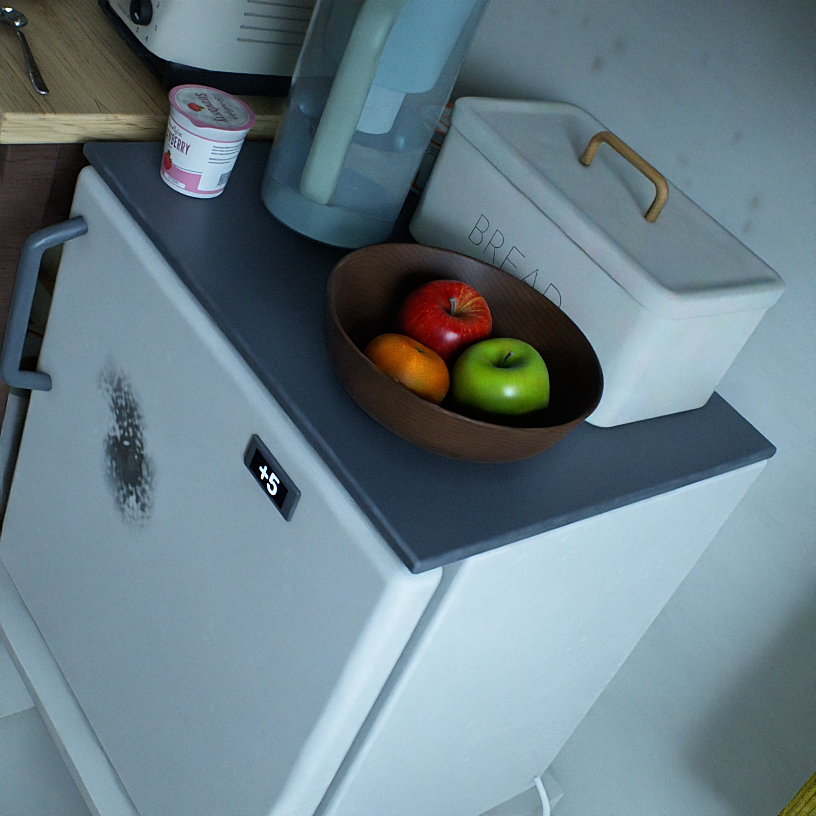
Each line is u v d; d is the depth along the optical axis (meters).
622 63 1.107
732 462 0.920
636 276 0.825
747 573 1.087
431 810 1.070
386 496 0.742
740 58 1.014
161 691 0.973
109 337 0.949
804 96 0.975
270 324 0.839
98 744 1.117
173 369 0.880
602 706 1.248
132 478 0.954
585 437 0.872
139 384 0.923
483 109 0.960
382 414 0.739
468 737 0.988
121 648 1.018
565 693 1.071
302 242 0.942
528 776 1.194
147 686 0.991
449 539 0.732
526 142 0.939
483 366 0.773
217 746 0.915
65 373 1.020
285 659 0.823
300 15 1.052
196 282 0.848
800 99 0.978
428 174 1.062
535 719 1.070
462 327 0.803
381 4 0.784
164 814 1.003
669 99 1.074
